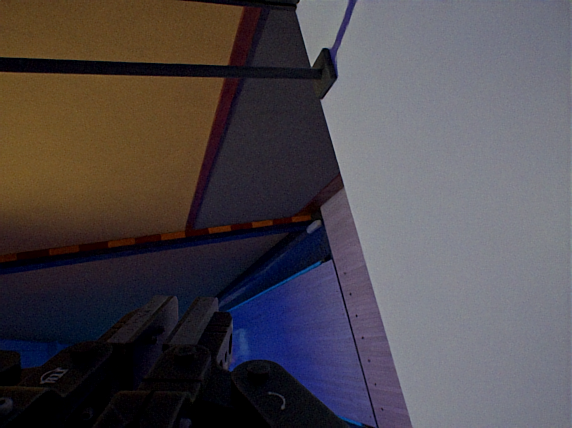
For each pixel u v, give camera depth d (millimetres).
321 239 2743
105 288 3727
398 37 473
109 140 1252
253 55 1020
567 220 314
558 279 326
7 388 67
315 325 2955
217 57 996
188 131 1311
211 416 80
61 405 72
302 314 3177
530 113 332
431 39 425
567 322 324
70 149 1251
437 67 421
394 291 540
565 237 317
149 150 1373
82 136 1196
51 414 69
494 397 402
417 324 502
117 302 4823
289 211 2593
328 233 2576
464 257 417
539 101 324
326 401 2929
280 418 68
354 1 549
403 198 499
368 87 541
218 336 109
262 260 4032
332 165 1944
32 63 479
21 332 5438
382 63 507
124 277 3433
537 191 334
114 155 1351
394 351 557
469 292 416
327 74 619
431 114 437
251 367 82
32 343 6981
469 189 400
